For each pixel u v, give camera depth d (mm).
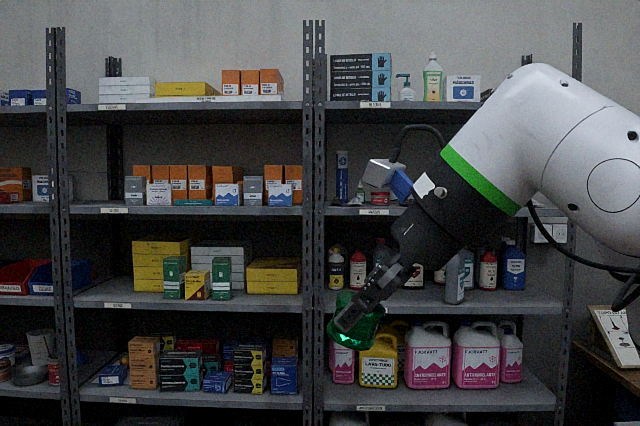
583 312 2168
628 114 362
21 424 2232
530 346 2189
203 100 1755
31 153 2204
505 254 1956
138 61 2152
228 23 2124
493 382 1861
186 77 2150
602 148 349
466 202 443
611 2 2053
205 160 2176
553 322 2177
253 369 1825
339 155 2017
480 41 2090
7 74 2179
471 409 1734
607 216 341
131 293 1878
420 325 1890
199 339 2161
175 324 2243
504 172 425
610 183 338
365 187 2160
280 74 1931
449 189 450
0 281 1845
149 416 2048
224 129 2162
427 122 2059
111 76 2121
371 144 2143
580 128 367
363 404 1748
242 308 1735
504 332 1924
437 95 1744
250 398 1790
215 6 2120
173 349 1974
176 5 2126
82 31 2150
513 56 2089
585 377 2192
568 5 2062
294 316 2219
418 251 479
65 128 1704
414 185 493
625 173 330
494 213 446
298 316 2218
